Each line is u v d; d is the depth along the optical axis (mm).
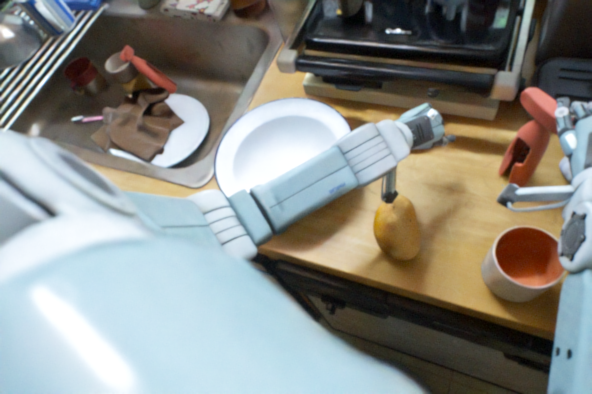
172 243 95
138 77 1084
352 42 612
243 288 94
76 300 69
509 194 344
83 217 123
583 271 282
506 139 619
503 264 533
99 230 121
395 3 627
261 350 74
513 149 548
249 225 380
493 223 563
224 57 1007
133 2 1015
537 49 664
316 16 653
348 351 97
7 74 1084
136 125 1027
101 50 1178
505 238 505
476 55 552
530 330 511
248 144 672
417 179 619
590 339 259
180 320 71
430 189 607
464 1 556
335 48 629
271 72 796
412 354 1145
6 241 119
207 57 1031
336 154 417
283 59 628
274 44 829
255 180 662
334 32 626
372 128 424
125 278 76
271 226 395
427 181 614
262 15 881
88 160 786
